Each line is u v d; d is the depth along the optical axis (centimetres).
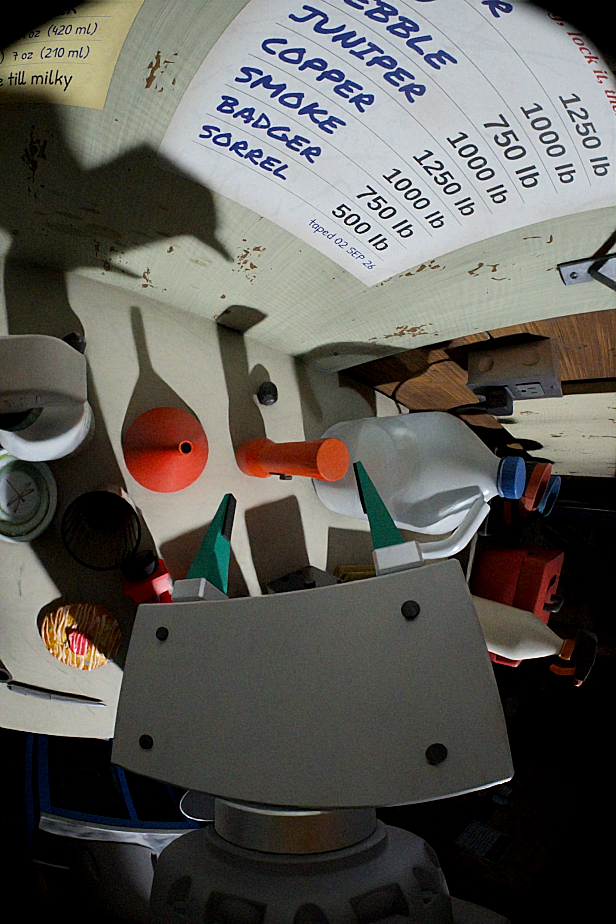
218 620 10.4
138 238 19.2
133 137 9.1
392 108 7.4
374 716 6.6
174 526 32.7
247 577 38.3
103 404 27.5
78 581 26.0
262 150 11.2
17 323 20.6
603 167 5.0
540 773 154.0
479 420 55.7
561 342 24.2
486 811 125.2
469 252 16.3
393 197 13.6
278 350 39.8
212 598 13.4
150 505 31.0
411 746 5.7
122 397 28.7
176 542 32.8
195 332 33.0
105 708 25.8
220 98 7.4
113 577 28.4
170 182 13.5
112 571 28.3
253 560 38.8
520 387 28.4
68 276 23.2
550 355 24.2
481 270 17.6
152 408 30.8
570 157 5.8
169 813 98.0
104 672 26.6
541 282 16.1
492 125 6.5
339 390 46.5
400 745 5.8
